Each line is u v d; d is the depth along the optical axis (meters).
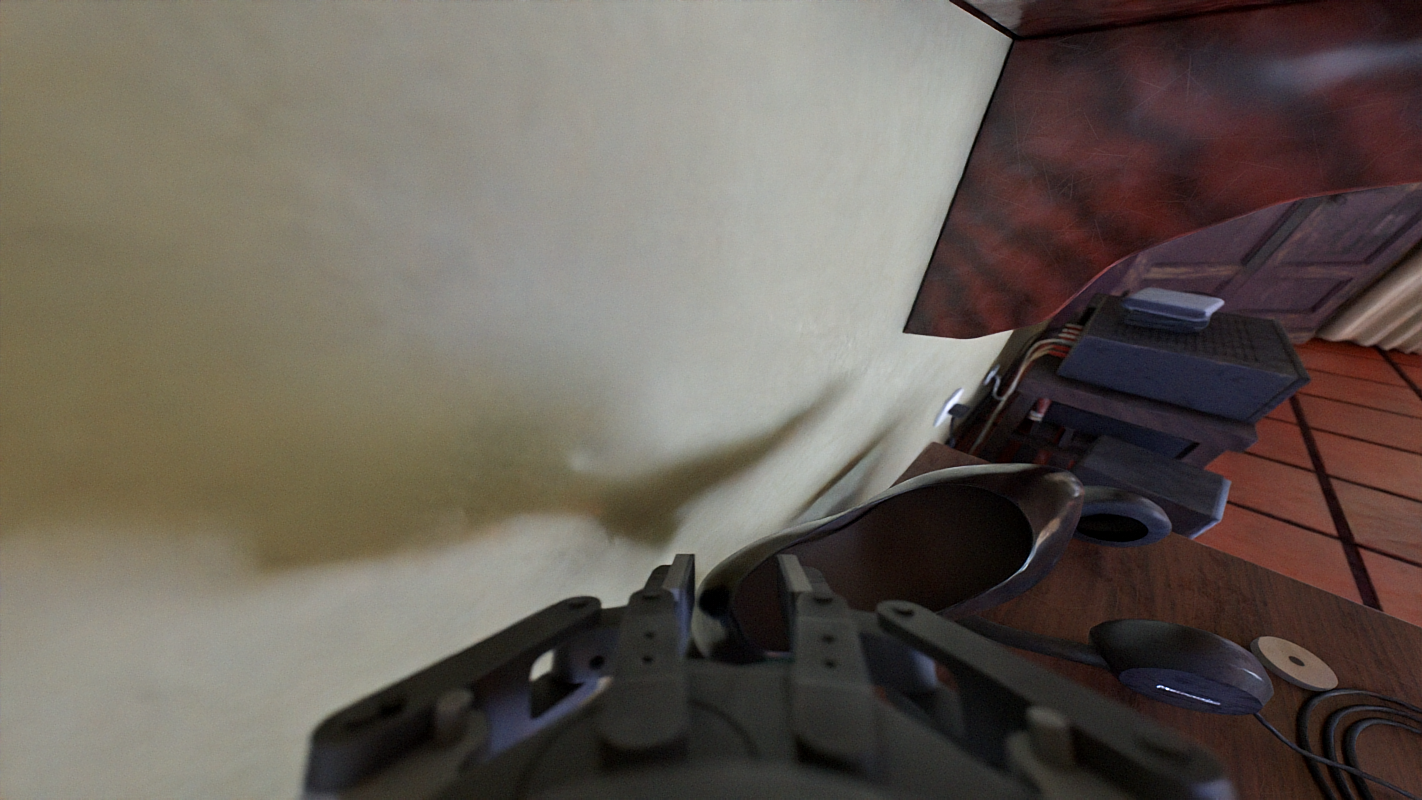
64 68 0.053
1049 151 0.250
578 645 0.101
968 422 1.383
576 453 0.153
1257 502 1.138
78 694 0.085
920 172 0.239
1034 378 0.997
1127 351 0.881
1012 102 0.250
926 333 0.357
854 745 0.053
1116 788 0.060
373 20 0.068
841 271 0.231
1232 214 0.216
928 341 0.462
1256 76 0.192
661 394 0.172
